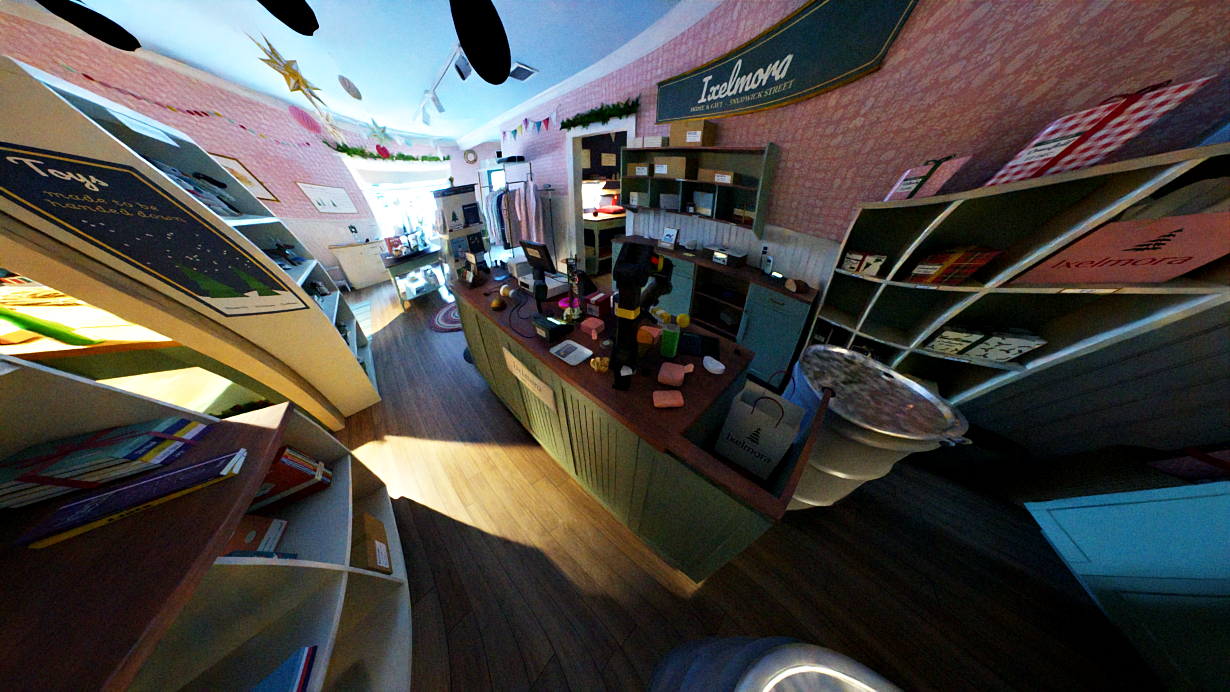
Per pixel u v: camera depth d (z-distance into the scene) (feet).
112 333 4.350
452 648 3.022
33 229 3.749
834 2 4.228
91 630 1.648
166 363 4.351
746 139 5.617
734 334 7.552
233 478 2.267
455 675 2.877
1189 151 2.936
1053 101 3.627
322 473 3.335
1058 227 3.544
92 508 2.099
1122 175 3.488
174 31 9.231
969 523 4.302
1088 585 3.614
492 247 21.310
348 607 2.845
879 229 4.647
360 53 7.639
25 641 1.660
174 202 3.971
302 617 2.374
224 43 9.043
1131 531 3.657
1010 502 4.654
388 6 5.981
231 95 11.879
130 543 1.959
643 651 2.985
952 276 3.865
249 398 6.166
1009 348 3.853
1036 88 3.649
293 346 5.099
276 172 12.818
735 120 5.580
